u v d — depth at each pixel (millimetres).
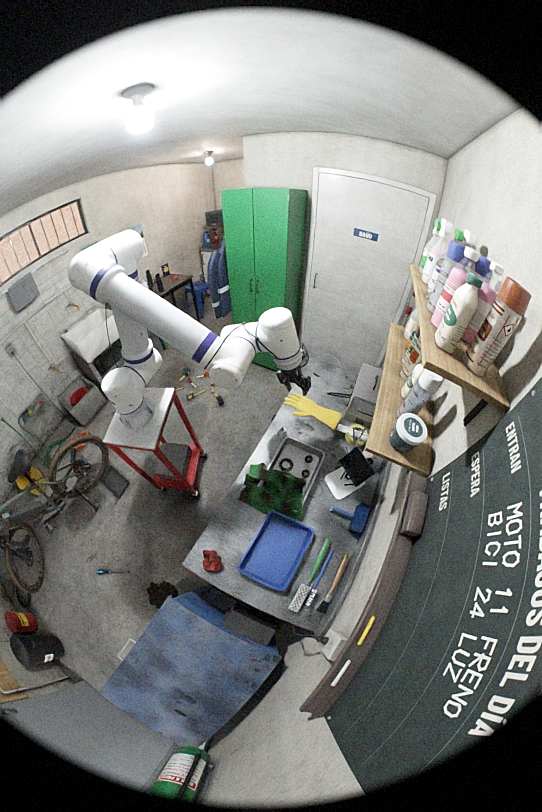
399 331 918
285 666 538
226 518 863
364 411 1012
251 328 699
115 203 1567
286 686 395
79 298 1859
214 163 2185
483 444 312
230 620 635
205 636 555
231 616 646
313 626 583
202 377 2553
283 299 1800
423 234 1083
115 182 1376
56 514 1285
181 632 557
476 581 167
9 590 881
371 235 1323
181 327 578
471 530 246
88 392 2084
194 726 242
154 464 1928
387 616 315
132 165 1270
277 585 693
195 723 256
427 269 533
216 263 1706
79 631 903
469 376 304
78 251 1559
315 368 1358
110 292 509
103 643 893
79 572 1259
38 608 899
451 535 295
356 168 947
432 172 669
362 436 1028
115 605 1145
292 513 851
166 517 1646
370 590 480
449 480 395
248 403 2319
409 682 116
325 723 137
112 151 688
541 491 126
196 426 2165
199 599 812
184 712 295
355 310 1911
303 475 953
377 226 1241
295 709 245
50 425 2053
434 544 333
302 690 317
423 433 512
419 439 502
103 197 1397
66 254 1456
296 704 266
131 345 887
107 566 1343
